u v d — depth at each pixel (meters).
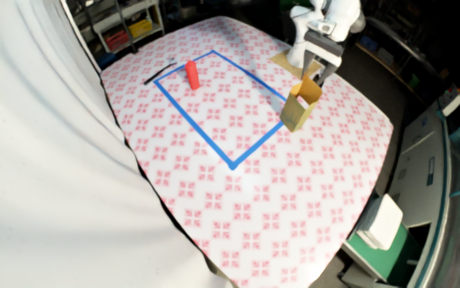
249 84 0.909
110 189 0.298
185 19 2.670
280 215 0.587
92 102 0.486
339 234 0.540
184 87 0.889
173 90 0.877
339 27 0.380
